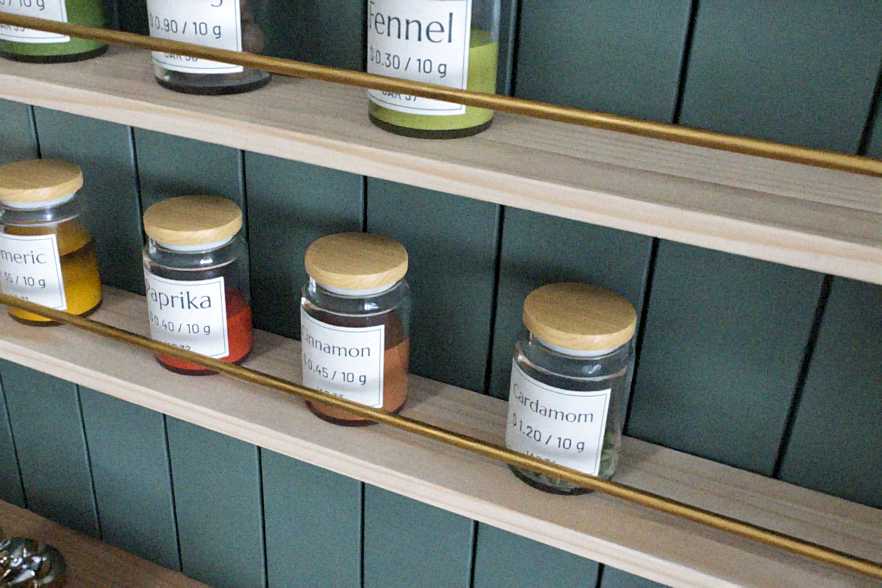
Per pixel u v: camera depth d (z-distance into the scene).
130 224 0.716
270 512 0.787
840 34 0.458
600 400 0.516
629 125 0.416
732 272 0.531
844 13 0.453
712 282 0.538
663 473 0.570
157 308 0.623
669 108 0.508
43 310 0.643
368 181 0.609
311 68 0.473
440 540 0.716
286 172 0.634
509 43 0.531
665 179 0.452
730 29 0.478
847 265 0.398
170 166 0.675
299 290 0.672
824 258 0.400
